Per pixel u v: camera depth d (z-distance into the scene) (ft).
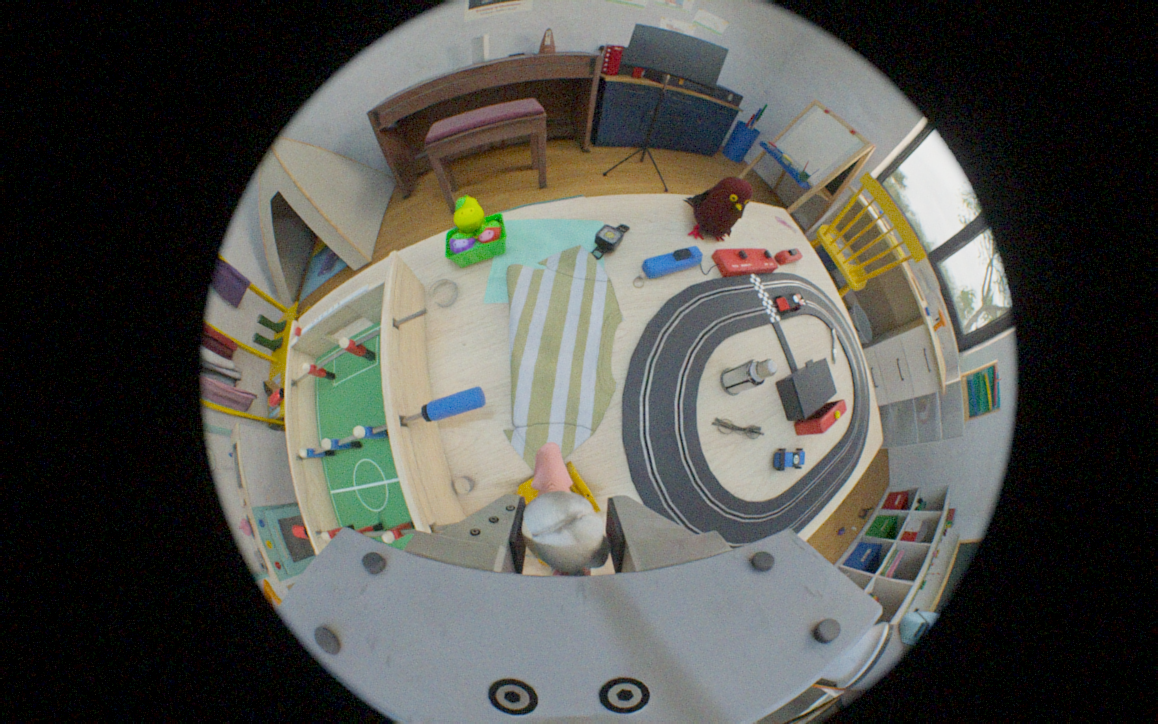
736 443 1.235
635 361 1.227
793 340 1.483
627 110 3.393
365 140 1.774
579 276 1.304
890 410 3.130
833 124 1.687
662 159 4.601
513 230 1.343
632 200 1.558
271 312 1.560
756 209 1.844
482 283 1.234
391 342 0.768
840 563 2.736
